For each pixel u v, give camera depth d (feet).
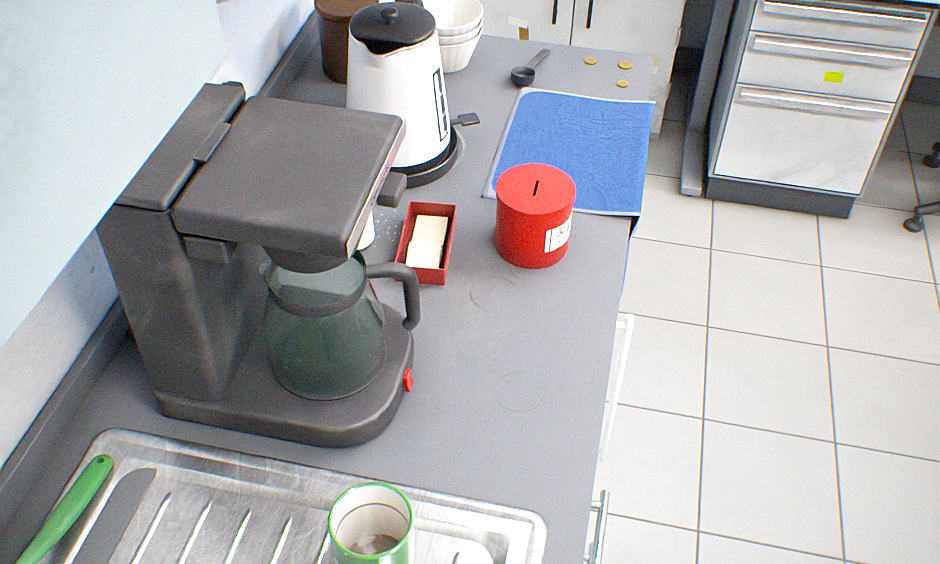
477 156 4.581
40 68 1.266
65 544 3.047
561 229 3.902
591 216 4.266
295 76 5.077
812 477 6.733
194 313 2.981
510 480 3.250
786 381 7.371
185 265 2.842
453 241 4.134
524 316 3.812
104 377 3.559
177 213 2.661
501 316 3.811
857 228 8.697
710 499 6.593
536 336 3.734
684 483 6.685
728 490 6.648
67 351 3.404
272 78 4.822
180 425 3.403
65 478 3.236
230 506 3.179
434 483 3.238
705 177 9.221
